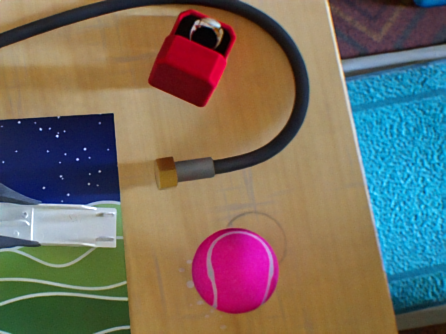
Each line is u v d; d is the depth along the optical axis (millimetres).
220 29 793
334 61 818
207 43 806
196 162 781
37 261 784
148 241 791
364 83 1617
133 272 786
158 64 750
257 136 806
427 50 1654
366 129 1609
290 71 817
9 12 827
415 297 1544
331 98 812
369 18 1682
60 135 803
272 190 798
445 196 1590
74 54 820
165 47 749
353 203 796
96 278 781
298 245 789
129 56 820
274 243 790
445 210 1586
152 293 783
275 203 796
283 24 824
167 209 795
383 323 778
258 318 779
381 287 783
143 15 826
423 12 1684
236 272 719
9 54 820
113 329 774
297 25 824
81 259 784
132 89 814
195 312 780
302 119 796
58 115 810
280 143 789
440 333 1582
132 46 821
